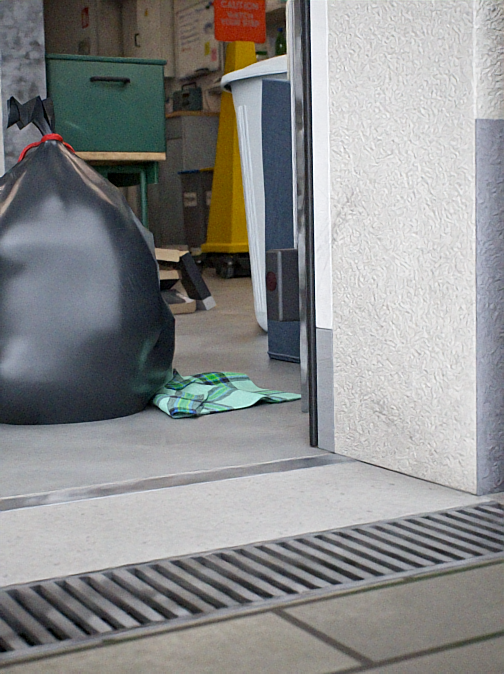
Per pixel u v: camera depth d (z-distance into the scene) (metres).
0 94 2.967
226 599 0.676
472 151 0.895
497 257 0.908
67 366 1.280
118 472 1.038
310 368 1.122
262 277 2.316
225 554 0.771
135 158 3.240
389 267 1.002
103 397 1.310
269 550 0.783
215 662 0.578
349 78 1.037
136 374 1.334
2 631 0.631
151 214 7.225
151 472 1.035
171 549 0.784
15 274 1.270
